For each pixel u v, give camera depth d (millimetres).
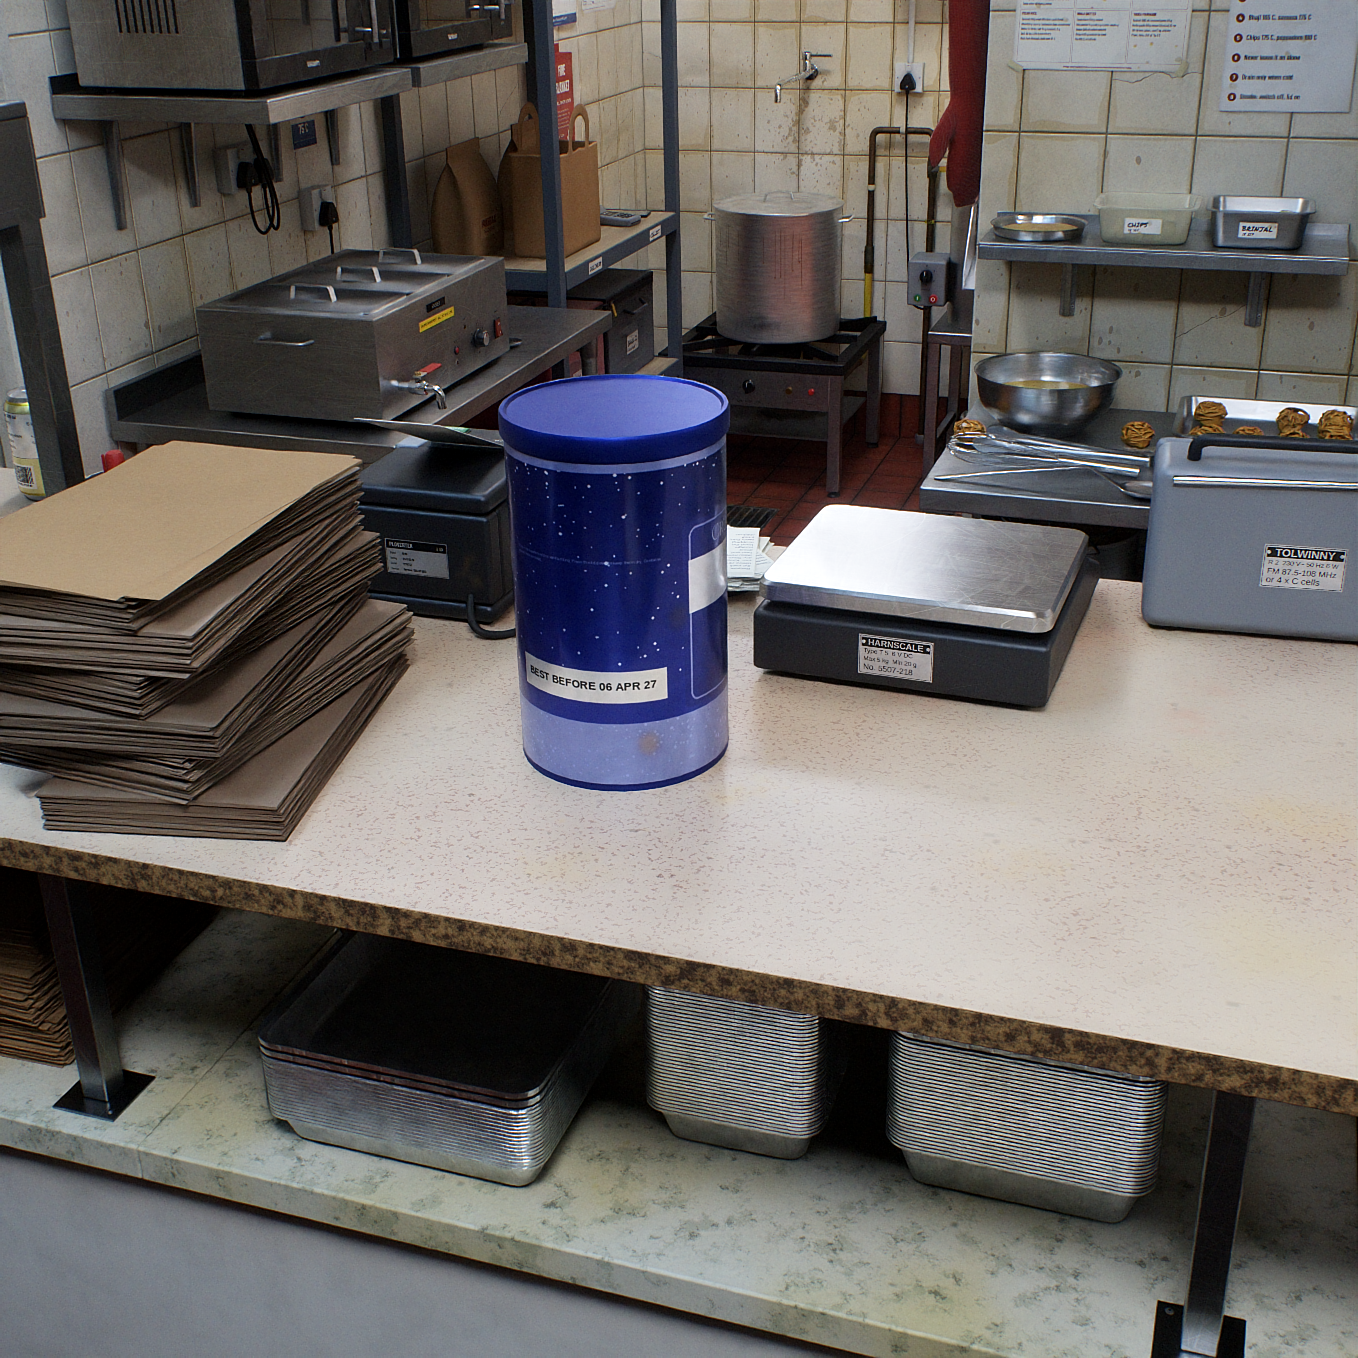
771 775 1251
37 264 1346
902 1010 1004
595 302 4564
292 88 3046
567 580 1171
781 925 1071
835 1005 1018
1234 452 1436
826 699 1364
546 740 1241
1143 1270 1234
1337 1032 963
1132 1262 1241
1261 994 996
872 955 1040
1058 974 1018
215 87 2931
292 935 1649
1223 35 2919
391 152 4127
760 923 1074
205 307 3185
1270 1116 1383
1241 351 3119
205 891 1149
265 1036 1335
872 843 1160
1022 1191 1279
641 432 1134
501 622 1520
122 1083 1439
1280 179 2981
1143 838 1159
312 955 1618
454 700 1376
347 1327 1413
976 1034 994
